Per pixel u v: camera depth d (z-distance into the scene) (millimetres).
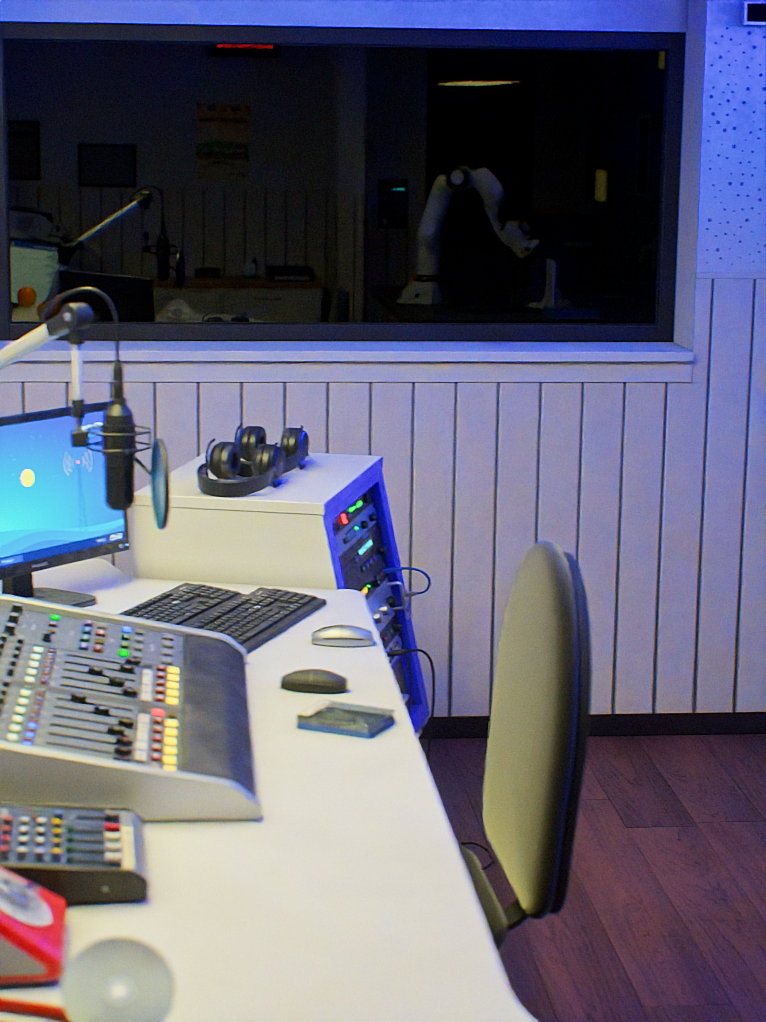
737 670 5714
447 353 5438
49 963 2248
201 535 4186
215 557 4189
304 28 5478
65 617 3521
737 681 5717
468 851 3509
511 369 5482
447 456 5517
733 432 5575
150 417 5425
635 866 4726
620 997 4021
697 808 5128
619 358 5482
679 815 5075
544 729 3129
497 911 3251
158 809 2771
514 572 5597
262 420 5453
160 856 2651
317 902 2502
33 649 3284
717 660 5699
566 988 4060
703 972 4143
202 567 4199
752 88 5399
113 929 2412
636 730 5719
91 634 3439
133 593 4096
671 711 5716
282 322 5635
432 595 5589
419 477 5521
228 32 5462
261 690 3419
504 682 3402
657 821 5030
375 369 5449
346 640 3699
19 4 5389
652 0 5533
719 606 5669
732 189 5447
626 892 4566
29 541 3921
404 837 2731
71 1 5399
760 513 5627
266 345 5525
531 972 4134
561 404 5517
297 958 2336
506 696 3372
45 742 2833
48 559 3962
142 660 3347
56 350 5349
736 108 5406
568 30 5532
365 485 4521
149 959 2099
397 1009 2206
